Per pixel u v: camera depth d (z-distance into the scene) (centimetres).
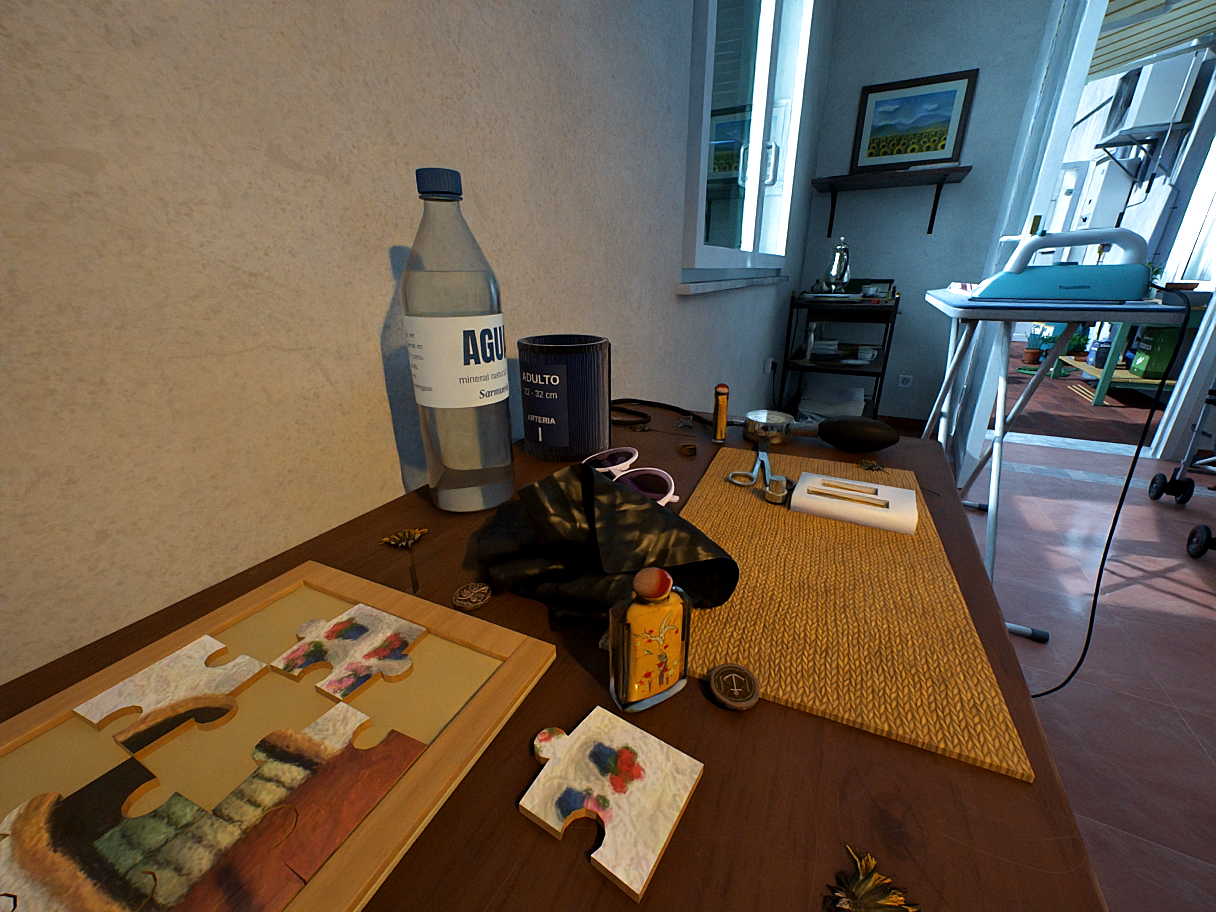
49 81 27.3
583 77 70.3
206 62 33.0
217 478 37.1
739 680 25.9
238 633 30.1
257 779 21.0
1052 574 159.4
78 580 31.3
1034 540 179.1
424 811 19.7
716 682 25.9
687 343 128.7
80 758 22.6
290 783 20.8
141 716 24.1
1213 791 94.3
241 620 31.2
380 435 49.2
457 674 26.9
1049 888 18.1
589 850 19.2
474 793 21.2
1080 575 158.9
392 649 28.0
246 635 30.0
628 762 22.0
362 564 37.8
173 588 35.7
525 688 25.7
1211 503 206.7
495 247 59.6
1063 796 21.2
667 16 90.3
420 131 48.0
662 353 114.0
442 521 44.1
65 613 31.0
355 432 46.7
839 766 22.3
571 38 66.5
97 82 28.8
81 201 28.9
